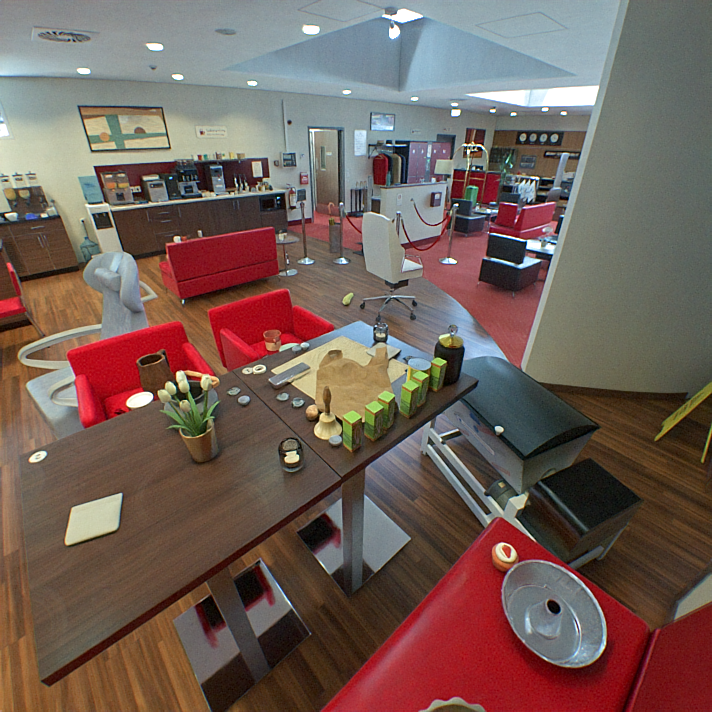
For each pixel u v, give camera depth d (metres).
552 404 1.668
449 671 0.809
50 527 0.757
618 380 2.788
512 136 12.010
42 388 2.110
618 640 0.851
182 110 6.120
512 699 0.762
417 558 1.741
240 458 0.945
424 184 6.355
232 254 4.510
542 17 2.705
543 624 0.857
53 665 0.544
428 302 4.533
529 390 1.756
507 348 3.542
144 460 0.932
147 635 1.431
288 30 3.201
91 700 1.234
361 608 1.545
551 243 5.710
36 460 0.920
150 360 1.459
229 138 6.835
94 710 1.210
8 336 3.692
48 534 0.743
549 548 1.465
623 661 0.813
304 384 1.234
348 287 4.969
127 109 5.588
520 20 2.803
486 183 11.065
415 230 6.721
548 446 1.505
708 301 2.373
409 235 6.663
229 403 1.143
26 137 4.927
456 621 0.901
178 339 1.606
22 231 4.905
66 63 4.107
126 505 0.813
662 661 0.746
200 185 6.831
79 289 4.897
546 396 1.734
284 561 1.722
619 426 2.563
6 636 1.391
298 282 5.132
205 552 0.723
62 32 2.955
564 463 1.679
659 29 1.699
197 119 6.335
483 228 8.537
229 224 6.936
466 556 1.053
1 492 2.010
